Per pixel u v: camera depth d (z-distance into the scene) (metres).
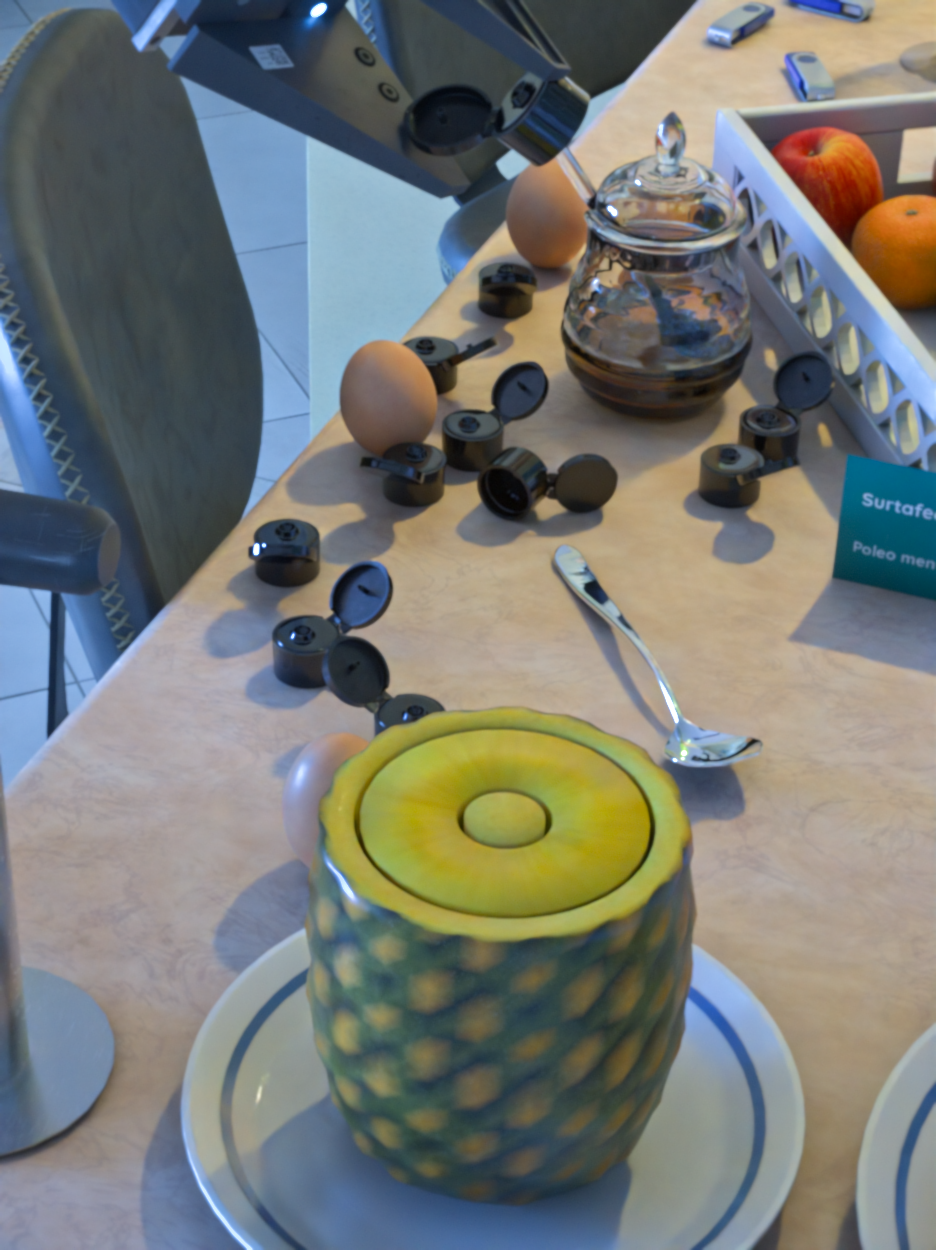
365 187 2.480
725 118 1.341
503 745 0.805
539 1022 0.746
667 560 1.131
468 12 0.797
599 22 1.989
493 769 0.795
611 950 0.745
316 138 0.835
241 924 0.933
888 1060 0.885
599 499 1.157
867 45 1.601
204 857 0.962
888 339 1.164
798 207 1.258
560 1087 0.762
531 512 1.160
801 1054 0.886
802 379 1.211
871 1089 0.873
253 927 0.932
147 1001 0.900
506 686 1.053
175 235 1.431
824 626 1.093
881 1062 0.884
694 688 1.055
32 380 1.084
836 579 1.122
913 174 1.400
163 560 1.327
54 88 1.269
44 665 2.580
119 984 0.906
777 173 1.288
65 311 1.194
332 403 2.631
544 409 1.234
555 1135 0.774
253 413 1.519
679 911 0.767
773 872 0.963
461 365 1.267
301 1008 0.883
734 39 1.602
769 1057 0.859
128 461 1.293
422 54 1.778
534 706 1.043
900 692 1.056
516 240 1.334
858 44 1.602
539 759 0.800
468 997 0.743
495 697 1.047
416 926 0.736
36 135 1.222
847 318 1.212
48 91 1.261
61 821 0.978
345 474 1.182
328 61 0.842
